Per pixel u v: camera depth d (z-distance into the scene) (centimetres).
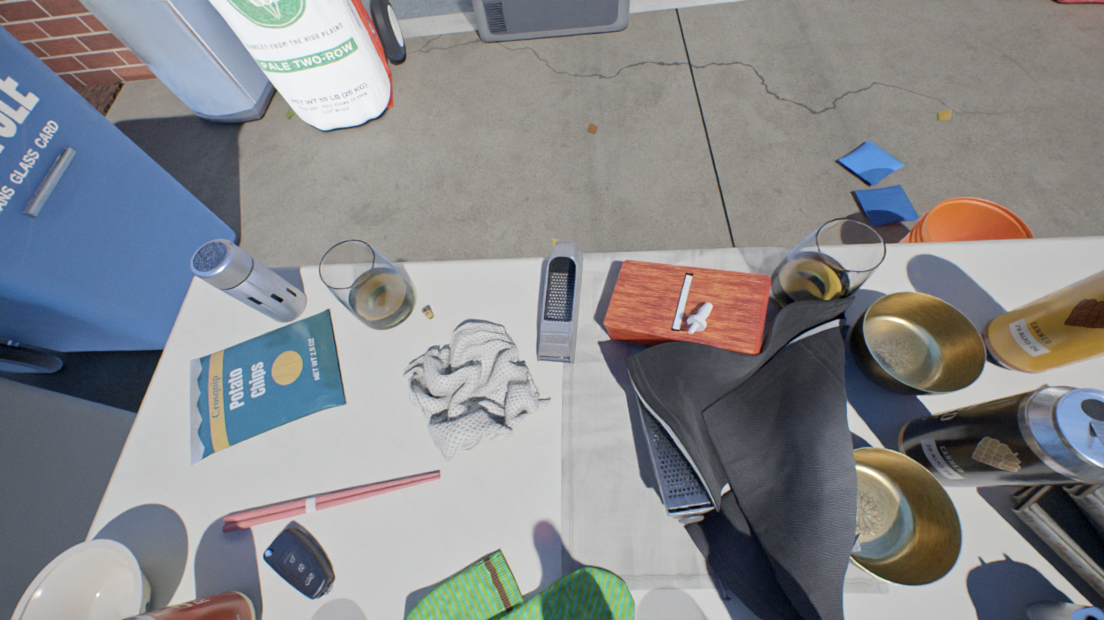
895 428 42.2
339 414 48.3
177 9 145.2
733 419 43.3
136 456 48.5
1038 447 28.0
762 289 41.8
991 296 46.8
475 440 40.9
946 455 35.2
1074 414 27.5
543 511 42.1
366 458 45.9
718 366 42.1
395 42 177.7
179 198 130.9
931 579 33.7
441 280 54.4
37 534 92.4
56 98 99.2
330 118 167.4
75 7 173.7
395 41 177.5
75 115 103.0
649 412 41.4
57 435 97.6
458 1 206.8
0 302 97.9
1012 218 106.5
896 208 132.9
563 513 41.8
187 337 54.5
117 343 130.4
